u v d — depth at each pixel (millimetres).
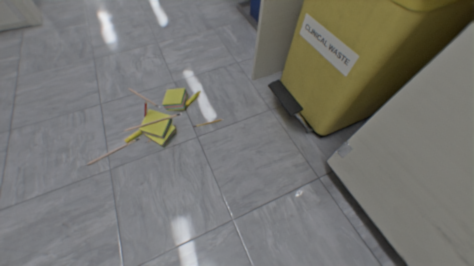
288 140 723
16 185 642
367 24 411
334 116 595
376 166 420
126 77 896
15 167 674
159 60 956
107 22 1125
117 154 696
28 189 635
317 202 609
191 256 537
